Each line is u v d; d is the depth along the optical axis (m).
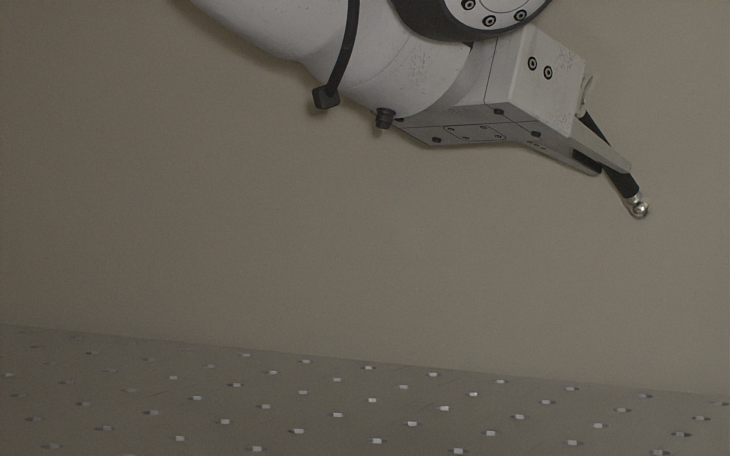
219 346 1.199
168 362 1.127
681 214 1.129
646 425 0.945
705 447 0.889
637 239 1.144
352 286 1.241
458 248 1.202
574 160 1.027
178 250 1.305
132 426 0.918
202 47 1.280
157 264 1.314
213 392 1.023
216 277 1.292
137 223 1.319
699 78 1.115
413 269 1.219
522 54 0.885
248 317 1.282
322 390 1.036
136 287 1.325
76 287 1.350
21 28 1.352
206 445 0.874
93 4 1.319
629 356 1.153
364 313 1.239
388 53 0.841
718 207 1.117
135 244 1.322
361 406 0.987
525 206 1.177
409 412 0.972
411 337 1.224
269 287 1.272
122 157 1.320
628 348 1.153
